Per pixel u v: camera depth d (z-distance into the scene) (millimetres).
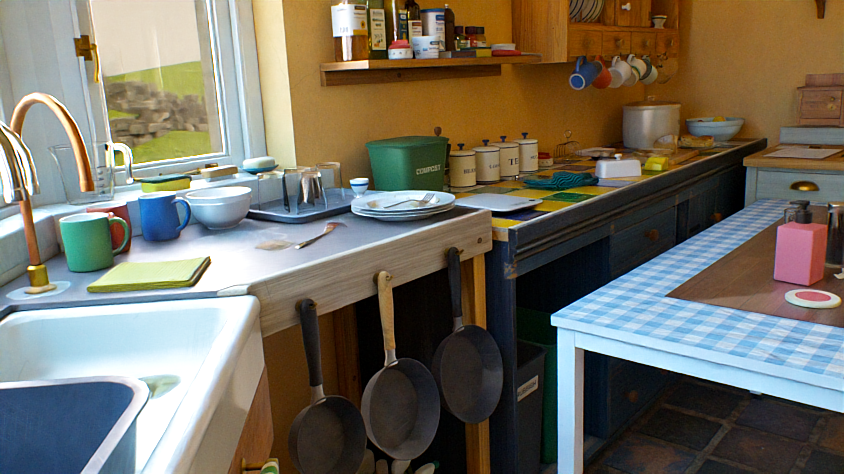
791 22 3056
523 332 2337
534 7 2496
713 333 1298
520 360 2055
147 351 1103
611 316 1411
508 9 2548
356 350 2123
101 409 758
